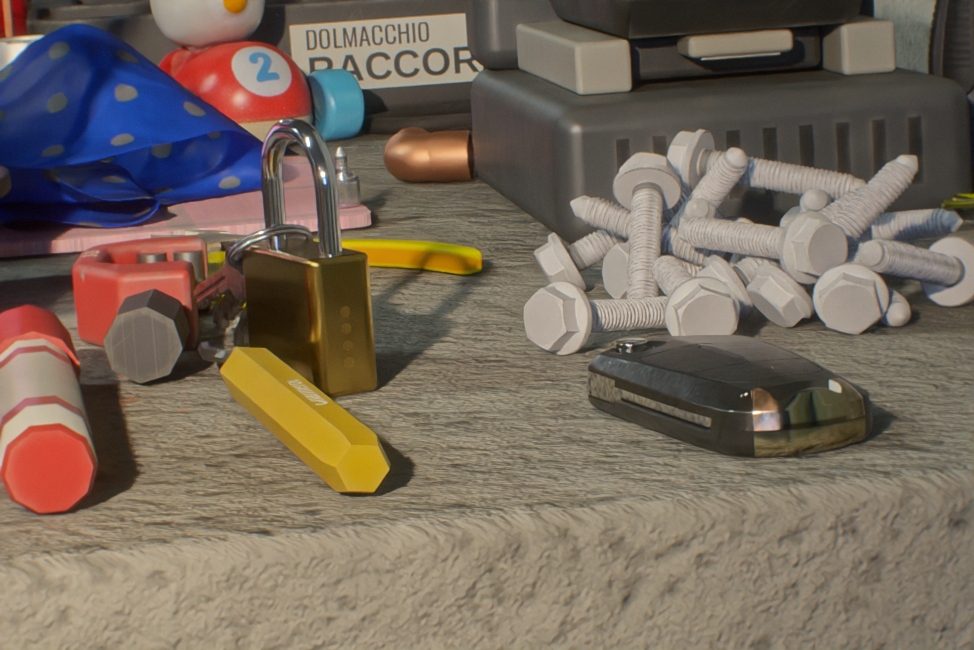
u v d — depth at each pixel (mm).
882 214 759
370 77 1255
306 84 1170
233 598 504
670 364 572
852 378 614
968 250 691
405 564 508
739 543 516
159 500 538
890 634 523
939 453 536
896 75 858
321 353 625
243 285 664
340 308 625
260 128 1151
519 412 600
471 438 576
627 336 682
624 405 578
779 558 518
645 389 569
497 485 533
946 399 585
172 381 661
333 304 624
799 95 832
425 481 540
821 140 831
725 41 852
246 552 504
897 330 668
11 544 510
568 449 560
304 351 629
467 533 509
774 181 728
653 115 824
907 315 668
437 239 871
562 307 654
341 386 627
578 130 821
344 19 1250
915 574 522
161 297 669
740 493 517
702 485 522
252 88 1148
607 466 543
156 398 641
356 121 1179
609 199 825
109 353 652
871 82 840
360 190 1009
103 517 527
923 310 692
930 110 835
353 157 1119
